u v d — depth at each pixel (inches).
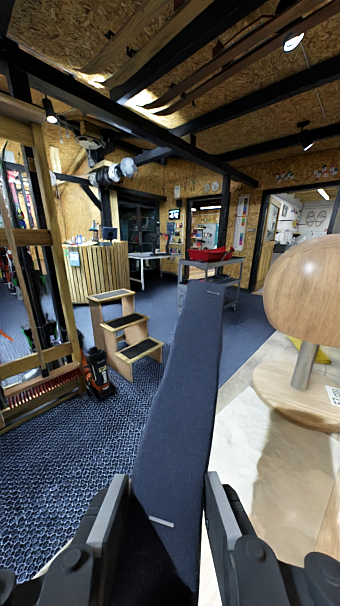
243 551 2.27
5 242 38.30
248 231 164.87
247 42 44.39
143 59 49.25
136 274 219.94
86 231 210.40
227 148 124.76
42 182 39.67
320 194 225.31
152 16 39.61
